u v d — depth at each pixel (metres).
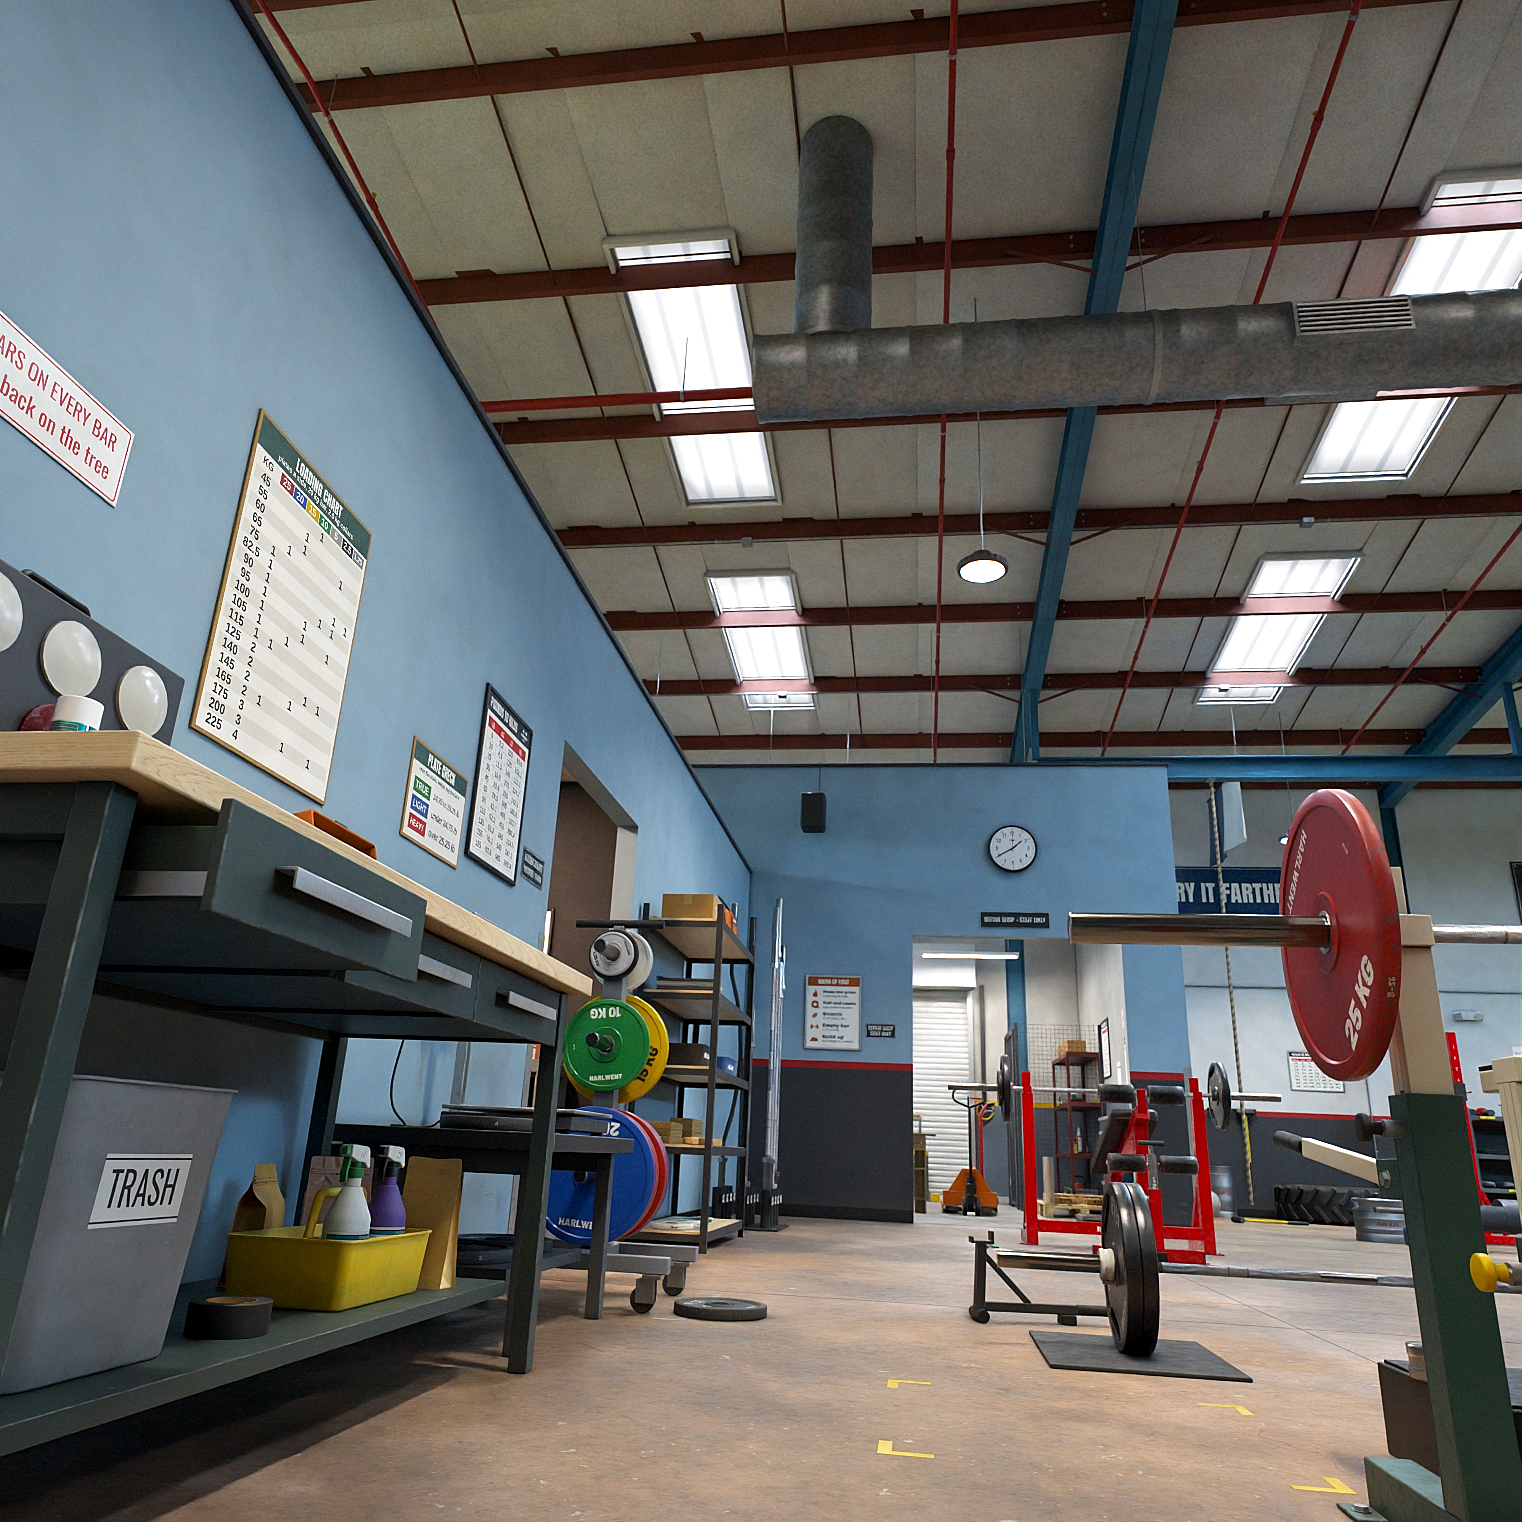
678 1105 7.194
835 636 12.887
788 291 8.433
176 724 2.380
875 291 8.383
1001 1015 15.206
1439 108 6.860
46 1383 1.353
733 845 9.509
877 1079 9.673
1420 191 7.422
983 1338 3.354
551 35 6.823
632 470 10.414
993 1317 3.822
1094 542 11.013
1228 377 6.276
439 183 7.761
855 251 6.823
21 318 1.973
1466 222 7.446
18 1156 1.115
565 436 9.851
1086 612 11.984
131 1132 1.475
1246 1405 2.556
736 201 7.765
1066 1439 2.158
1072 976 15.243
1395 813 15.351
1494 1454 1.476
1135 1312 3.020
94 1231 1.418
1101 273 7.653
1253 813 15.625
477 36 6.851
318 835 1.573
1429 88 6.747
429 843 3.592
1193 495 10.325
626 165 7.546
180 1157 1.575
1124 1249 3.063
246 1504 1.565
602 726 5.591
